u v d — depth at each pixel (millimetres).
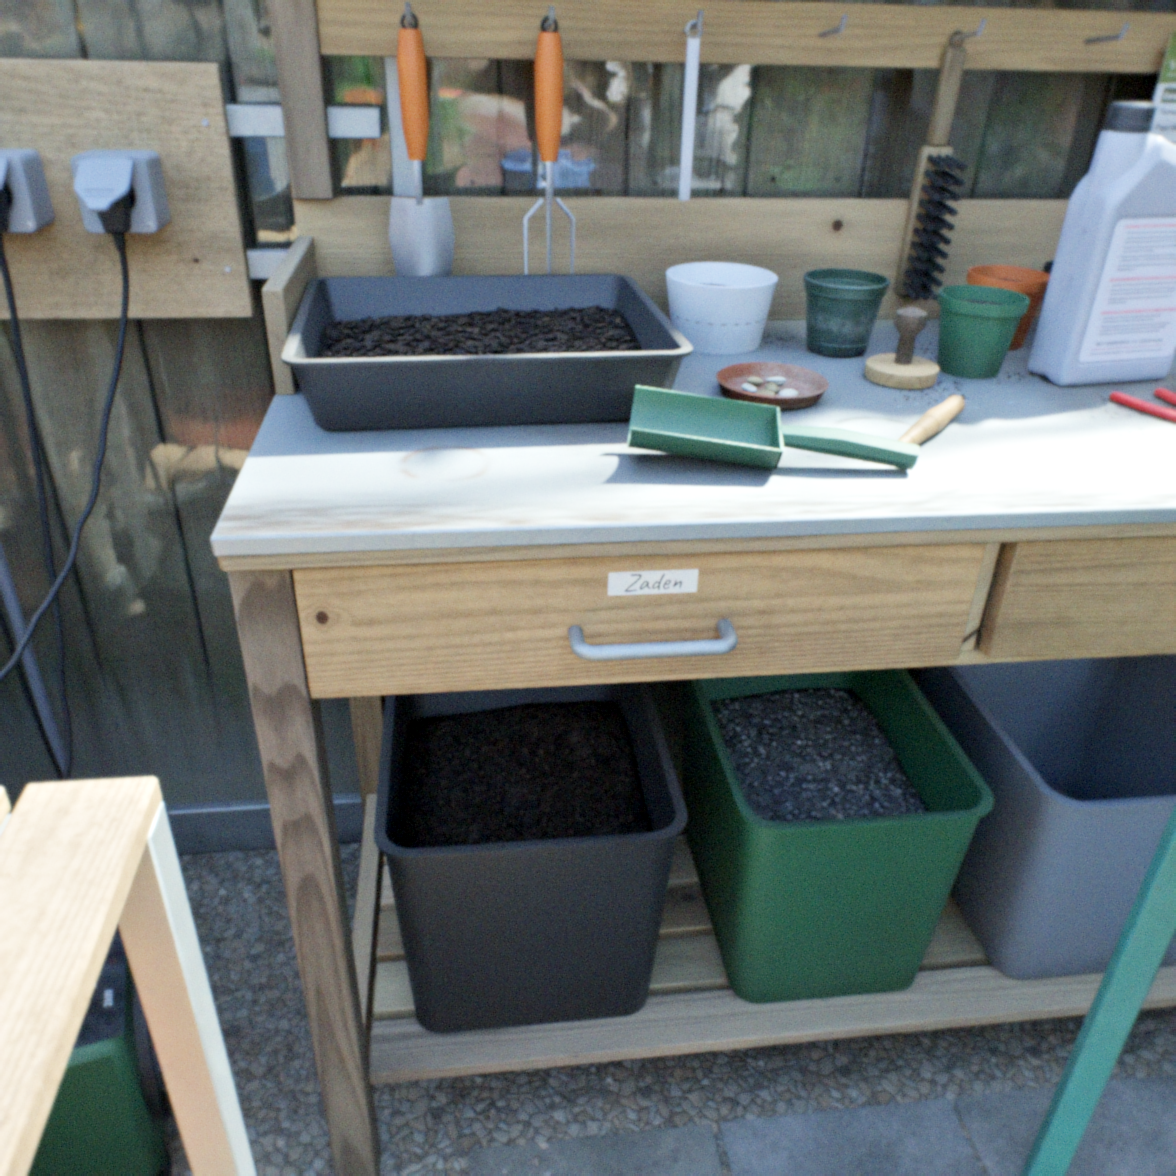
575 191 1215
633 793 1179
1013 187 1278
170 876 568
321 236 1125
